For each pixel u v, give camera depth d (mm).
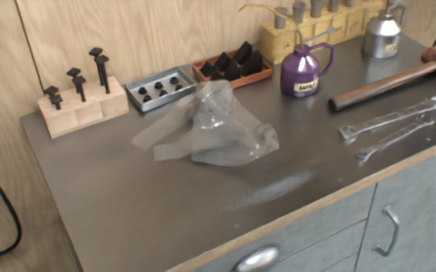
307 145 972
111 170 933
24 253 1284
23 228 1235
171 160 950
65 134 1011
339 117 1033
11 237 1232
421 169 1007
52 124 983
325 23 1183
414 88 1100
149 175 922
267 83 1125
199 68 1166
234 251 843
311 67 1051
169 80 1136
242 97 1089
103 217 851
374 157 944
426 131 995
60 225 1289
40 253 1311
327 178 907
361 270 1151
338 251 1036
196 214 852
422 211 1128
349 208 953
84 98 1003
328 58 1194
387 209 1022
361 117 1031
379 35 1157
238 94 1097
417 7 1485
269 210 855
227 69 1127
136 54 1108
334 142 977
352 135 977
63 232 1308
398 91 1093
